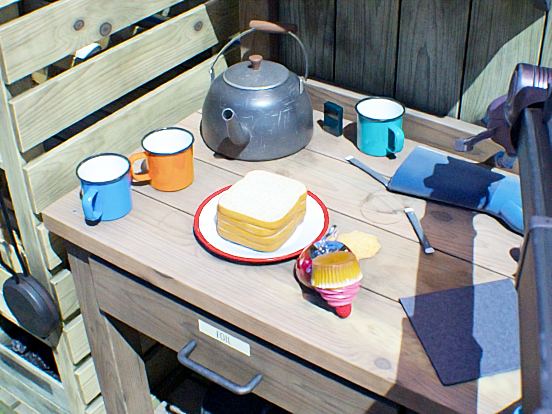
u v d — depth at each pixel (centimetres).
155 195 121.4
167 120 145.2
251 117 125.4
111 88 129.4
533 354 55.1
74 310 139.6
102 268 117.7
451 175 118.9
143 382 144.3
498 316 97.1
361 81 138.9
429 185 117.8
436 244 110.4
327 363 94.5
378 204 118.7
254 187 112.3
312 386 100.9
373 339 94.8
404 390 88.6
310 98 143.7
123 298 118.4
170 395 167.0
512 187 115.7
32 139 117.8
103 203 113.5
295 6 139.0
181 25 139.3
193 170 123.5
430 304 99.3
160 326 116.0
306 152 131.5
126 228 114.2
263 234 106.5
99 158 117.6
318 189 122.3
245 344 104.9
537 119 81.7
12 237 126.3
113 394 142.0
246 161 129.4
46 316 131.1
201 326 109.1
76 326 141.6
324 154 131.2
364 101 131.4
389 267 106.3
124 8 125.4
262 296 101.7
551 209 67.8
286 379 103.5
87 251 120.5
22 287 130.4
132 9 127.1
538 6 111.2
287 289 102.8
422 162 122.0
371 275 105.0
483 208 115.2
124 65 130.2
